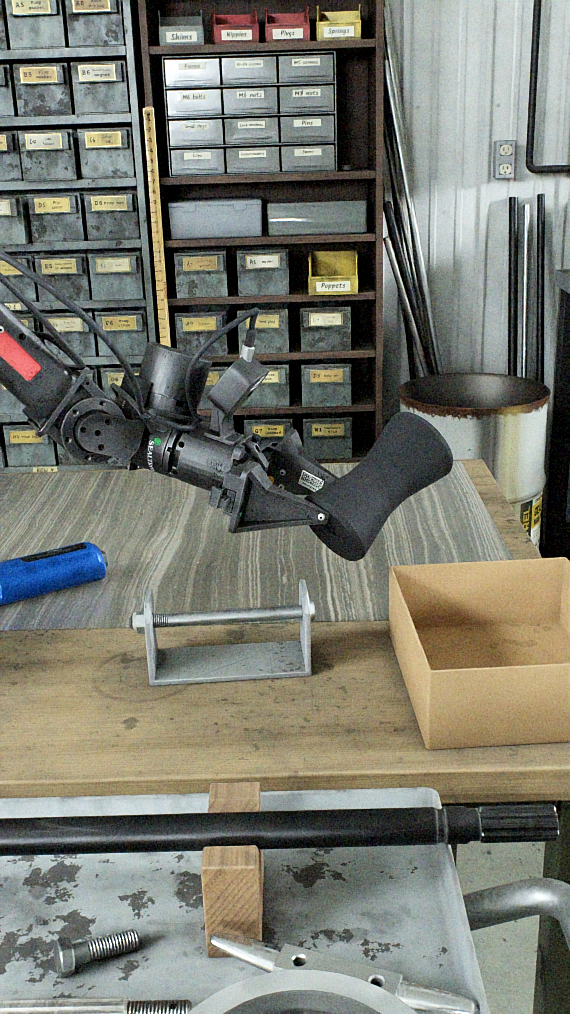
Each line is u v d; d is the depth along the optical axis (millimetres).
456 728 776
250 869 568
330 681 885
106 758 786
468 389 2732
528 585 957
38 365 847
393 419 934
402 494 911
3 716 848
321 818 600
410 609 959
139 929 614
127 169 2639
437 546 1161
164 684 887
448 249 2988
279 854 674
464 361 3106
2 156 2626
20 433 2864
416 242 2762
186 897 639
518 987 1621
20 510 1318
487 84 2823
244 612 897
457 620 966
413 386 2667
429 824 596
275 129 2611
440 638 947
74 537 1223
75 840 598
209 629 986
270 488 868
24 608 1041
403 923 612
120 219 2686
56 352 2808
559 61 2809
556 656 909
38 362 846
